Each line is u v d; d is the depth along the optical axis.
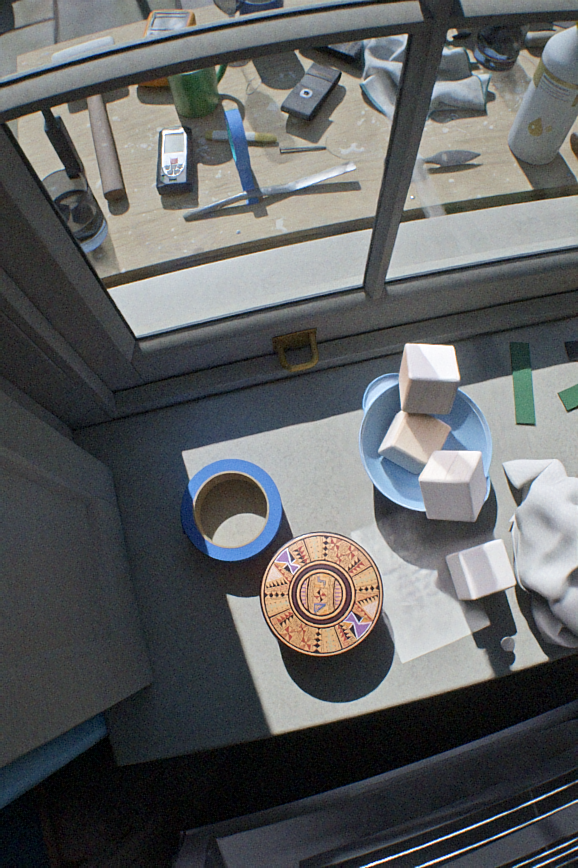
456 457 0.540
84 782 1.335
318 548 0.561
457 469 0.523
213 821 0.820
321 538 0.565
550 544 0.546
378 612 0.548
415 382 0.533
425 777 0.824
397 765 0.835
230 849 0.809
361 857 0.799
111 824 1.310
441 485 0.522
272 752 1.147
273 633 0.549
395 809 0.814
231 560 0.581
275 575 0.558
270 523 0.588
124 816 1.314
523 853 0.537
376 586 0.552
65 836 1.305
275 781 0.942
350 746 1.020
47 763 0.439
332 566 0.554
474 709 0.988
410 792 0.819
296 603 0.548
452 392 0.540
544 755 0.814
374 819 0.812
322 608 0.545
